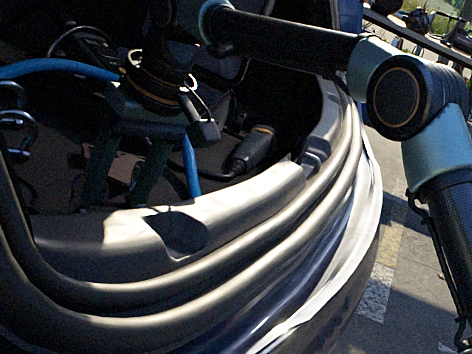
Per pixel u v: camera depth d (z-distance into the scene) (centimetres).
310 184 83.0
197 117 65.2
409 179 46.9
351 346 180.0
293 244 67.5
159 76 64.5
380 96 46.6
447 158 45.2
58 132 103.5
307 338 65.5
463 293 46.3
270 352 56.5
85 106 105.8
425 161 45.5
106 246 45.7
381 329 195.9
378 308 207.2
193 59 65.4
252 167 122.2
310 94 132.4
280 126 162.7
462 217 45.8
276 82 158.4
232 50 58.9
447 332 212.7
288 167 80.3
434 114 45.5
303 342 64.6
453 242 46.1
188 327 47.8
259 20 55.7
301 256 76.7
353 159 106.6
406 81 45.2
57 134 102.7
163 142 72.0
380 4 306.0
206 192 106.7
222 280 56.2
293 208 72.5
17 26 134.7
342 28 145.3
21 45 131.9
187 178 103.3
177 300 50.8
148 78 63.3
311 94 131.7
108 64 114.7
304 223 74.2
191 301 50.1
